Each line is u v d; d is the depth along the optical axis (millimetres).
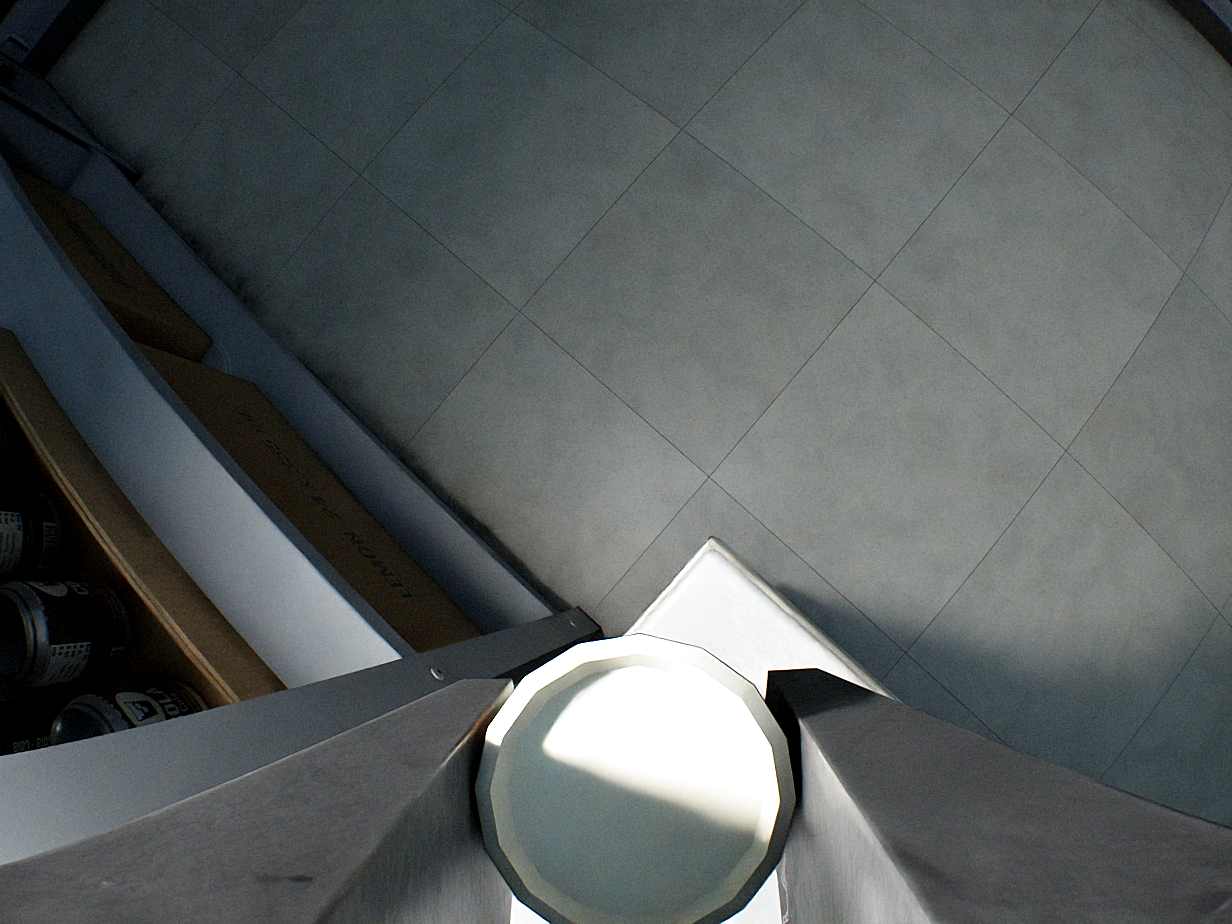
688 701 72
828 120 1120
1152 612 1015
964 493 1062
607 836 70
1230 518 1006
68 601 516
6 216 648
